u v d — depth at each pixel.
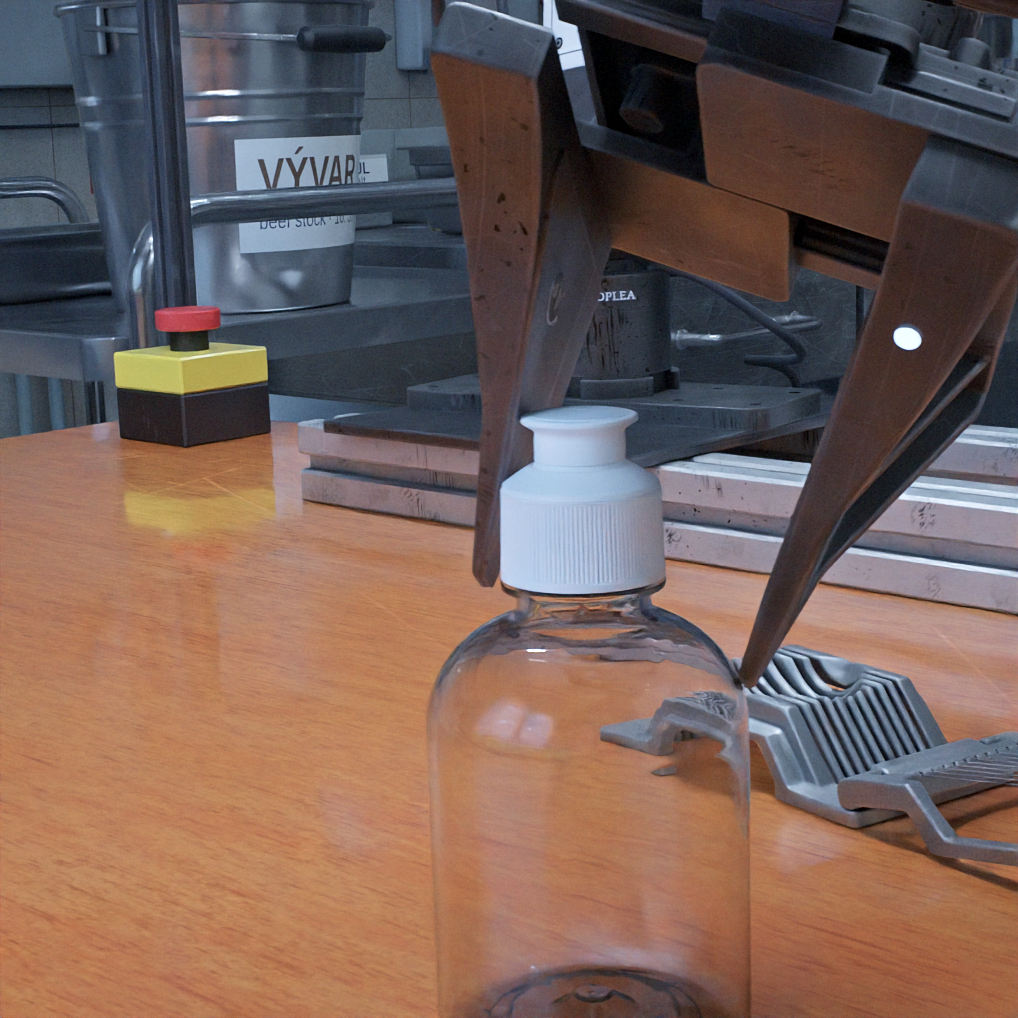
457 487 0.932
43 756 0.604
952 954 0.440
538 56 0.330
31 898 0.491
